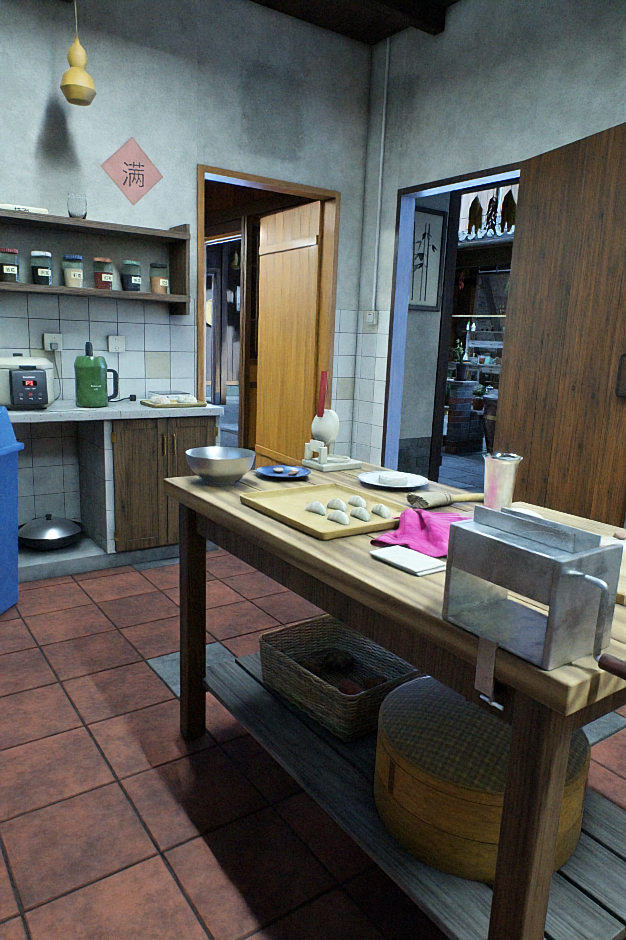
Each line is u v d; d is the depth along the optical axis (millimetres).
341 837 1593
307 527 1367
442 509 1626
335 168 4183
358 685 1795
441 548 1272
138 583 3127
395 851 1307
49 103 3194
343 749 1624
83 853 1513
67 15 3165
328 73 4024
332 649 2095
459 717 1360
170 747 1911
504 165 3424
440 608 1024
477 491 5349
